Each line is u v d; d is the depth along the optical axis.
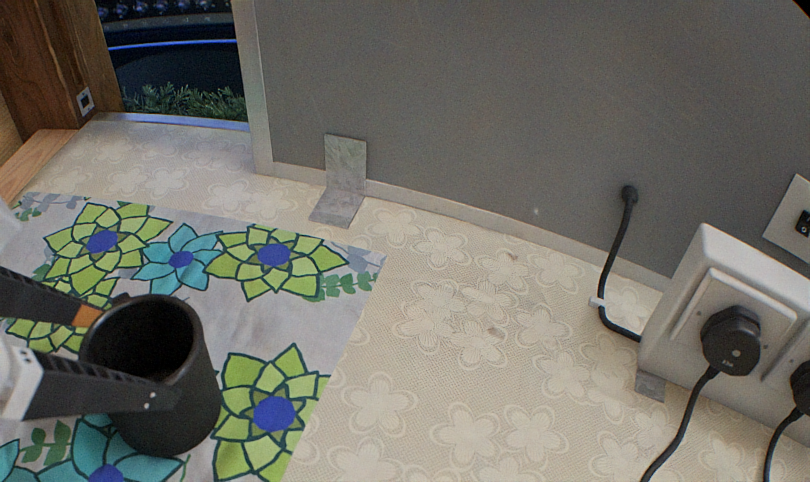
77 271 0.553
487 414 0.462
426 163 0.504
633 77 0.331
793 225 0.352
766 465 0.417
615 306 0.500
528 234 0.527
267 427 0.468
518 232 0.530
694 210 0.407
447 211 0.546
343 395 0.476
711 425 0.446
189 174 0.603
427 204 0.548
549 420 0.457
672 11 0.262
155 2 1.339
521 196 0.492
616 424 0.452
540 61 0.360
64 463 0.467
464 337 0.492
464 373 0.478
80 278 0.548
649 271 0.492
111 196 0.599
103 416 0.482
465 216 0.542
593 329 0.490
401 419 0.464
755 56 0.251
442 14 0.357
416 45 0.393
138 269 0.546
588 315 0.497
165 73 1.596
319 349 0.494
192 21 1.391
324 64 0.442
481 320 0.498
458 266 0.525
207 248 0.550
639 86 0.336
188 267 0.542
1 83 0.619
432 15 0.361
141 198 0.592
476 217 0.537
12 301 0.356
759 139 0.310
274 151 0.557
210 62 1.538
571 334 0.489
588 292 0.508
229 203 0.577
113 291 0.537
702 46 0.273
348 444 0.459
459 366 0.481
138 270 0.545
